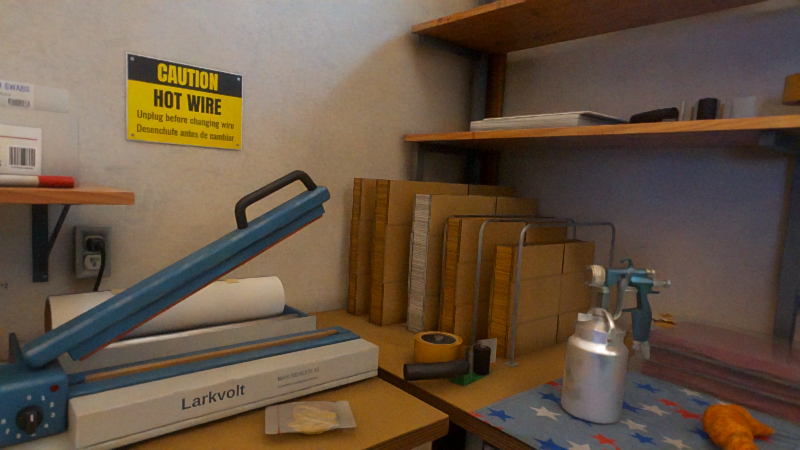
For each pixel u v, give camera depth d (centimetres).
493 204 137.1
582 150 151.6
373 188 138.8
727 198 123.7
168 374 76.6
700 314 128.6
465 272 117.1
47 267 100.8
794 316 109.0
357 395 88.9
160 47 110.1
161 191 113.2
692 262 129.7
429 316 125.5
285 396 83.2
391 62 151.3
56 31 98.3
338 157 142.6
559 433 79.5
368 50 145.4
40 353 67.4
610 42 144.8
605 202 146.5
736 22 122.0
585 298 132.0
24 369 68.7
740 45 121.4
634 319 86.1
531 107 164.8
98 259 102.7
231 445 70.8
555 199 158.7
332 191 142.6
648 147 130.8
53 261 101.8
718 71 124.8
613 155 144.5
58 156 77.0
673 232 132.9
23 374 67.1
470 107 176.0
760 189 118.8
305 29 131.8
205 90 116.7
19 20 94.7
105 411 66.0
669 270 133.8
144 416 69.2
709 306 127.0
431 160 166.5
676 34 131.8
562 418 84.7
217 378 76.8
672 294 133.4
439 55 163.7
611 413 83.0
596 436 79.3
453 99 170.1
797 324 114.3
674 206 132.6
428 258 123.1
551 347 122.1
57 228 82.0
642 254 138.9
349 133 144.2
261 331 98.9
